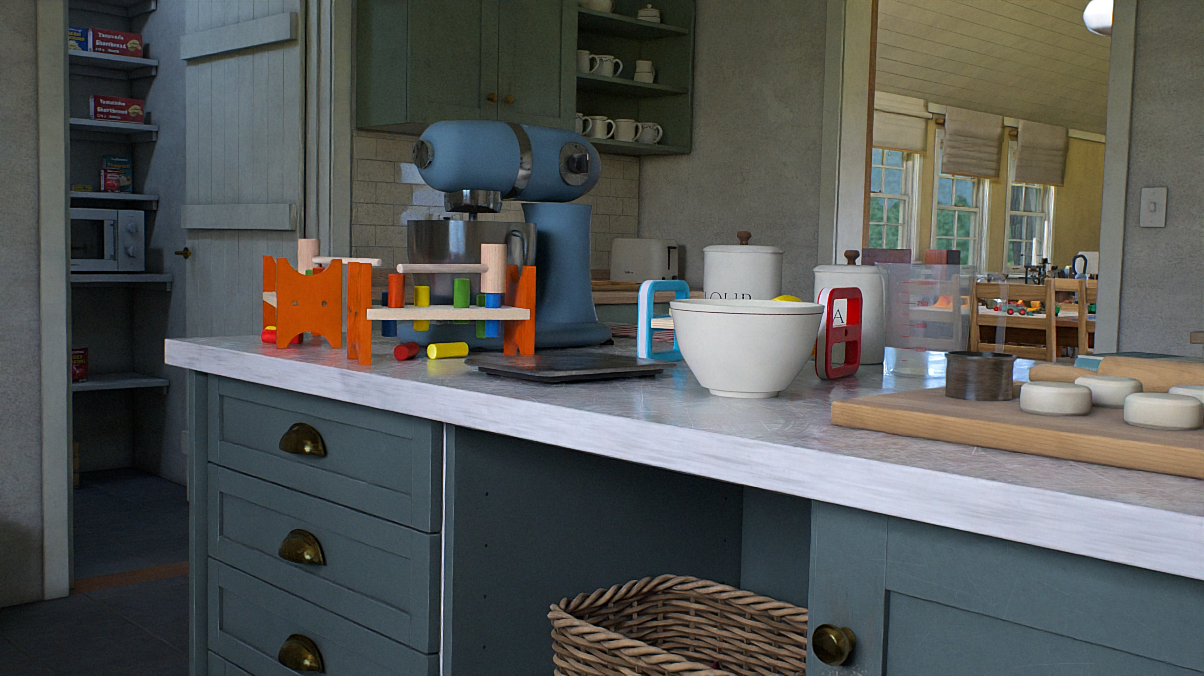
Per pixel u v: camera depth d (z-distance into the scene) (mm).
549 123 4257
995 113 11537
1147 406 974
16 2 3318
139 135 5286
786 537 1752
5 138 3324
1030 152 11963
